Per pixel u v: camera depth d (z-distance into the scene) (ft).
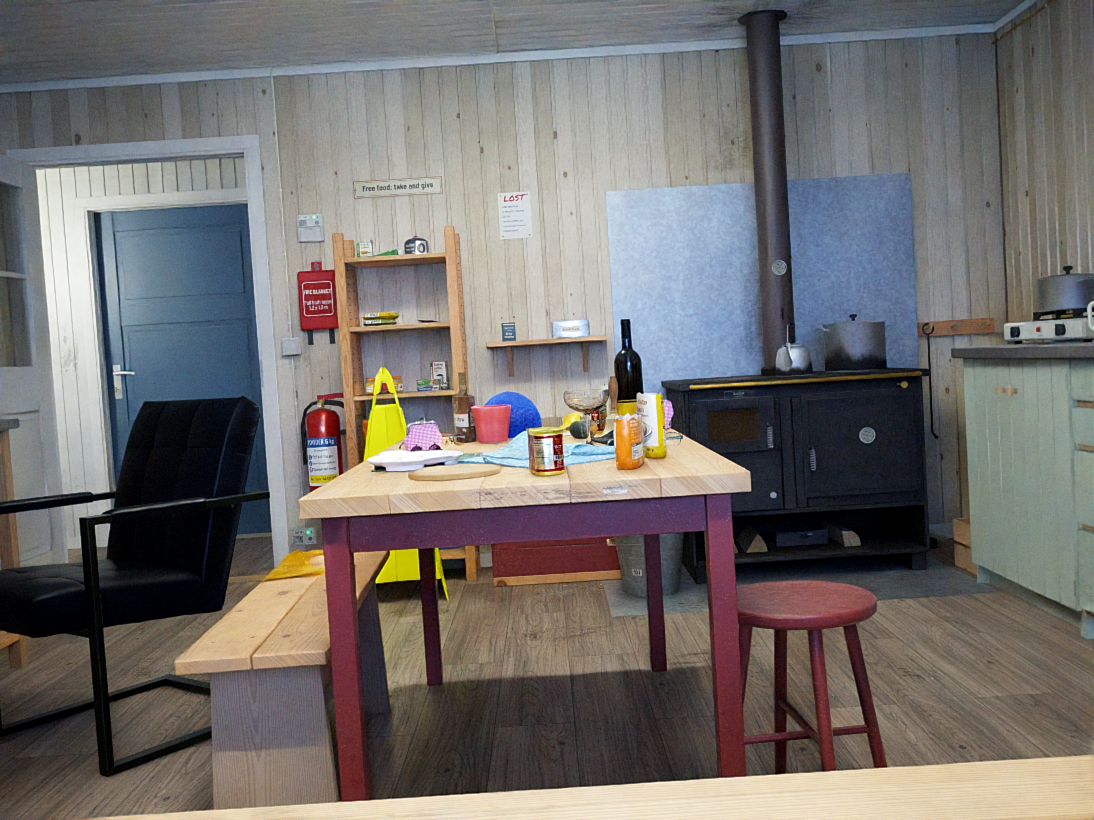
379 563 9.327
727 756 6.207
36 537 15.553
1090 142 13.539
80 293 20.606
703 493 6.040
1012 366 11.852
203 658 6.496
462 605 13.861
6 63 15.099
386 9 13.770
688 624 12.203
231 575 16.953
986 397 12.600
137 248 20.855
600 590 14.241
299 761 6.885
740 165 16.173
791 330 15.105
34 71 15.515
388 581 14.158
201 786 8.252
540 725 9.152
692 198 16.053
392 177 16.148
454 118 16.092
